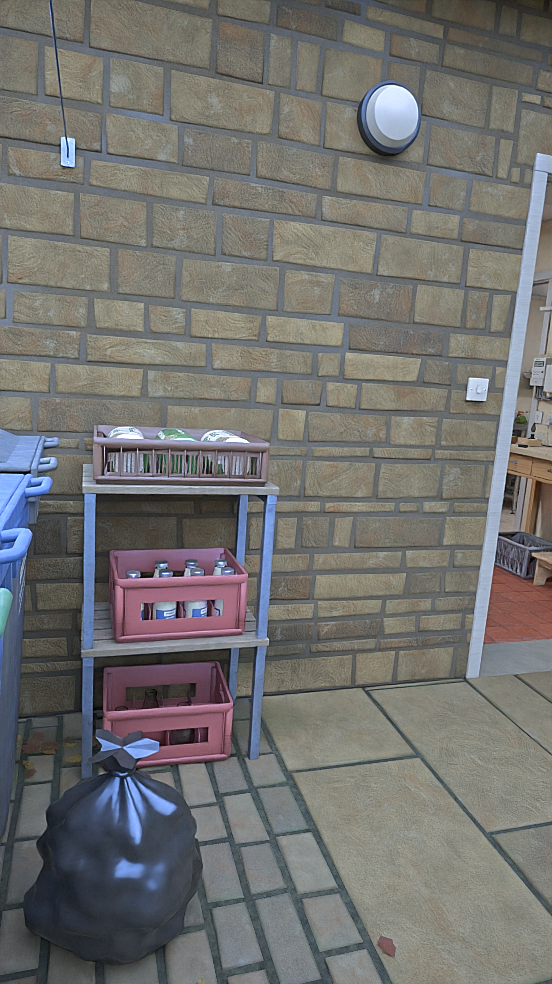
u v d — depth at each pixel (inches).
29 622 82.80
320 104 80.33
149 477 68.45
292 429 87.93
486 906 59.35
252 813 69.75
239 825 67.78
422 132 84.84
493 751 84.72
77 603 84.08
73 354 77.83
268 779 75.58
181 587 73.01
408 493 95.20
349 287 86.22
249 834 66.56
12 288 74.54
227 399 84.48
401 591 98.37
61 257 75.29
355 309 87.09
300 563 92.40
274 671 94.71
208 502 86.48
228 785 74.15
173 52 74.35
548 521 175.99
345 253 85.08
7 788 61.59
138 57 73.52
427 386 92.70
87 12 71.18
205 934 54.51
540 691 102.43
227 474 71.05
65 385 78.28
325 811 70.77
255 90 77.78
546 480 151.18
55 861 49.13
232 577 74.40
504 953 54.55
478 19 83.91
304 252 83.45
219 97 76.74
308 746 82.85
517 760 83.04
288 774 77.34
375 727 88.48
